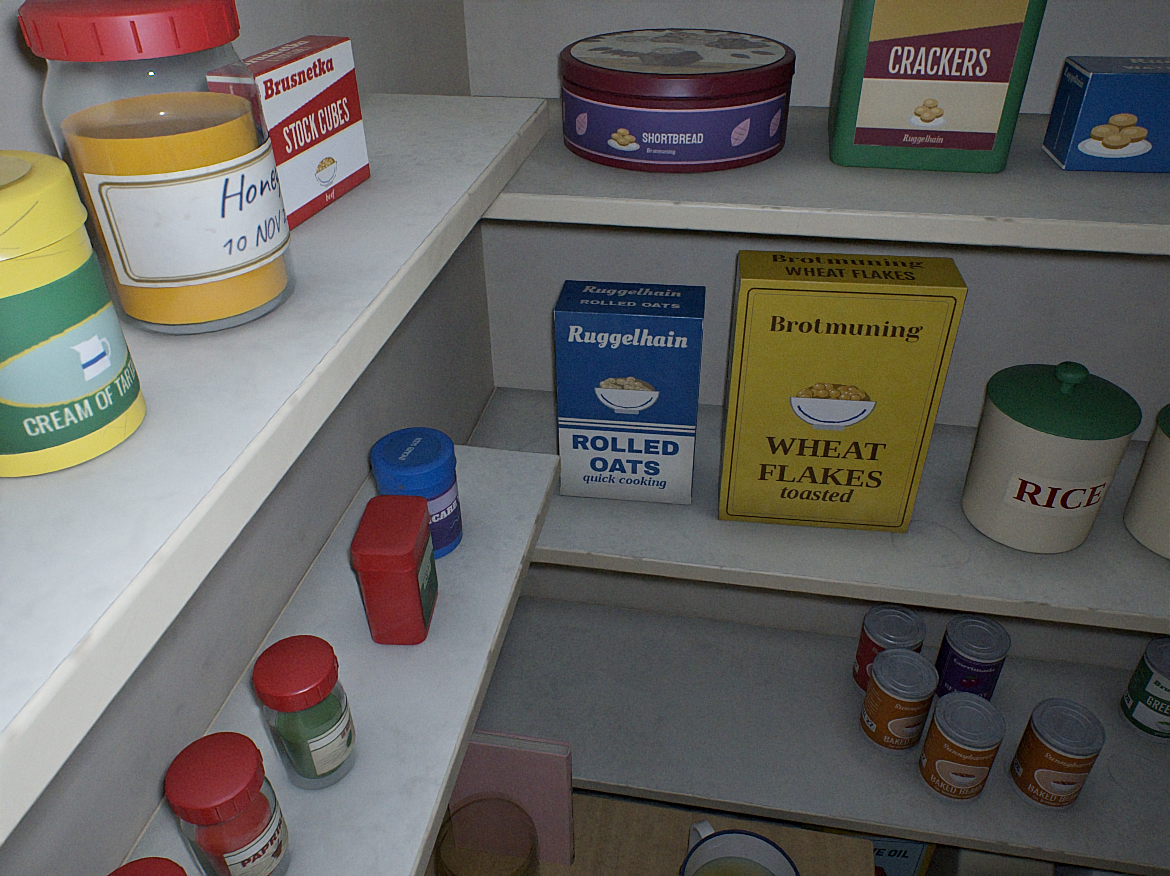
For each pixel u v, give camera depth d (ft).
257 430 0.912
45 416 0.823
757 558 2.871
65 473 0.855
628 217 2.249
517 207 2.287
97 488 0.835
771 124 2.411
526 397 3.702
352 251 1.297
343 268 1.247
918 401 2.677
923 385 2.645
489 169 1.618
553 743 2.896
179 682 1.713
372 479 2.483
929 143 2.331
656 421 2.923
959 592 2.732
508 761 2.909
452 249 1.445
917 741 3.664
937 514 3.041
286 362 1.028
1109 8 2.649
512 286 3.521
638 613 4.347
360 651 1.963
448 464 2.098
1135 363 3.239
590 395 2.902
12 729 0.616
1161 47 2.680
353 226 1.379
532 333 3.624
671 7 2.861
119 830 1.574
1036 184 2.274
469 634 2.000
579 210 2.262
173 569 0.777
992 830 3.388
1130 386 3.291
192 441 0.897
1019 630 4.027
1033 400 2.713
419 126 1.839
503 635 2.059
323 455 2.240
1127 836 3.361
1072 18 2.680
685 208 2.209
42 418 0.823
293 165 1.344
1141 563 2.828
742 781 3.576
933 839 3.409
